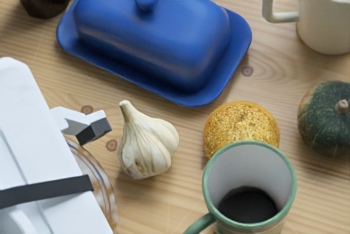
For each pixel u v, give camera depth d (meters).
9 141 0.421
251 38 0.771
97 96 0.770
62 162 0.439
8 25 0.817
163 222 0.706
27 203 0.416
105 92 0.771
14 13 0.823
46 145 0.436
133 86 0.772
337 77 0.761
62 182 0.427
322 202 0.704
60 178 0.428
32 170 0.424
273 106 0.751
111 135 0.750
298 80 0.762
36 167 0.426
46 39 0.805
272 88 0.760
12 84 0.437
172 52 0.719
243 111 0.713
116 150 0.742
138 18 0.735
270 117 0.716
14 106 0.433
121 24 0.735
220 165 0.638
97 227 0.437
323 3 0.692
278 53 0.778
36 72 0.788
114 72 0.763
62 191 0.424
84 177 0.445
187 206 0.712
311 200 0.705
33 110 0.440
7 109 0.429
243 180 0.683
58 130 0.447
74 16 0.758
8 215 0.393
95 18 0.742
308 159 0.724
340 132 0.684
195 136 0.743
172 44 0.720
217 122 0.713
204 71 0.738
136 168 0.697
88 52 0.783
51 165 0.433
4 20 0.820
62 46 0.781
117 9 0.741
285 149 0.730
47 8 0.795
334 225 0.693
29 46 0.803
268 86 0.762
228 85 0.765
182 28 0.727
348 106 0.693
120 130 0.751
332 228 0.692
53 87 0.778
